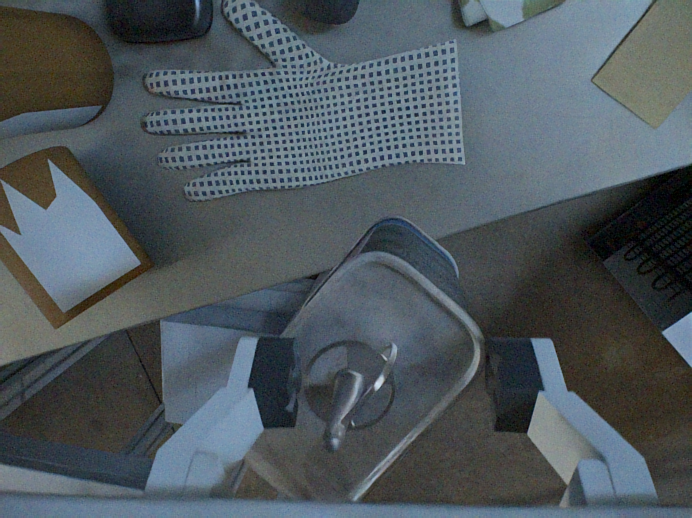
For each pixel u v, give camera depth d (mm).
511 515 100
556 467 133
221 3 439
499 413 136
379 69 428
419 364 155
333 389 158
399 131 441
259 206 484
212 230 498
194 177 486
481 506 103
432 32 423
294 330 154
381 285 153
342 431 129
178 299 524
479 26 416
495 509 102
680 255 874
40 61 385
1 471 644
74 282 431
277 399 137
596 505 107
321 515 102
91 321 546
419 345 154
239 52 450
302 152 458
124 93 475
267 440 164
